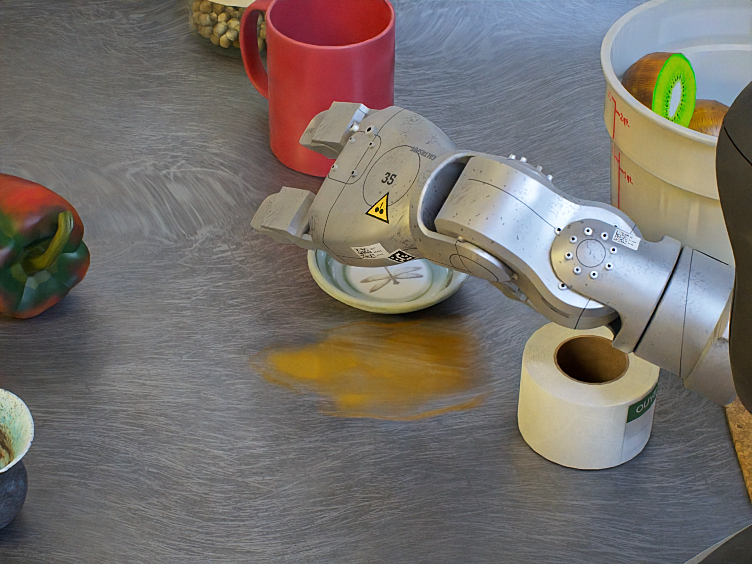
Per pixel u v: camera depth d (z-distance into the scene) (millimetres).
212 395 965
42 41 1249
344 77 1077
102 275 1045
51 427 944
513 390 971
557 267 829
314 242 932
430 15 1283
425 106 1190
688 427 950
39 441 936
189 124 1170
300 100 1092
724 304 821
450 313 1022
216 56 1236
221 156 1142
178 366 983
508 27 1271
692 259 833
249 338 1003
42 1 1292
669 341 826
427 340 1002
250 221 1088
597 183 1123
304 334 1006
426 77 1218
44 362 985
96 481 914
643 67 1051
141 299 1028
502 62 1234
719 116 1081
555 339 934
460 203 841
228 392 967
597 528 892
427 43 1253
